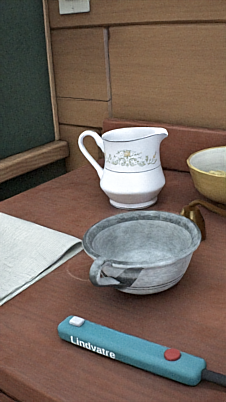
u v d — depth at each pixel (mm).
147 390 317
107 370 339
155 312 406
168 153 760
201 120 732
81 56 833
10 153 834
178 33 705
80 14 803
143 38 745
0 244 540
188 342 364
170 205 632
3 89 795
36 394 328
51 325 396
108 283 397
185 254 395
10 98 811
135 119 807
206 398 305
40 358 356
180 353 329
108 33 782
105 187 622
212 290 433
